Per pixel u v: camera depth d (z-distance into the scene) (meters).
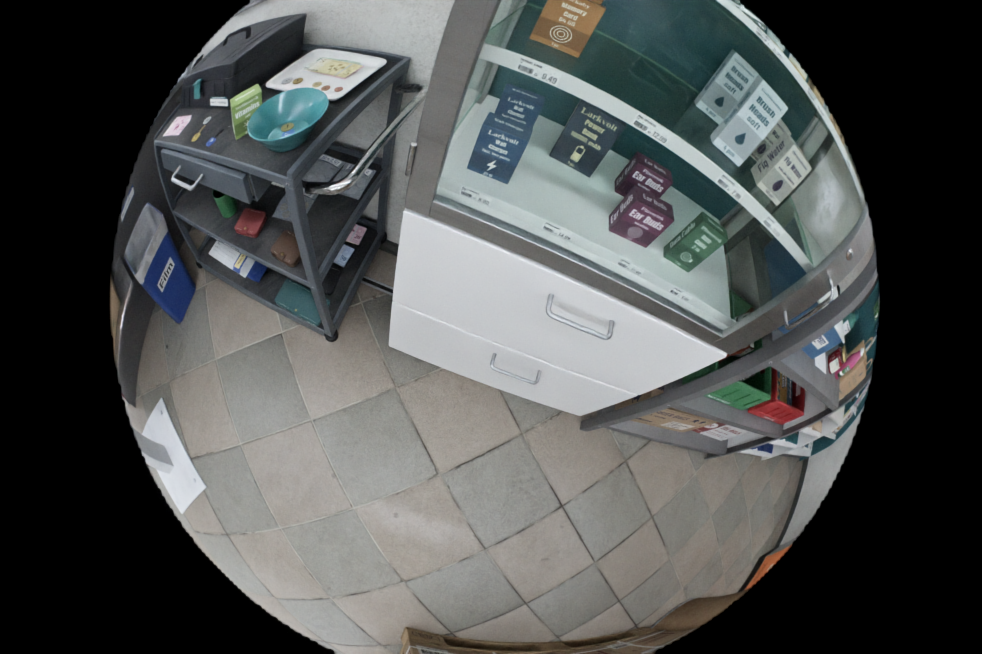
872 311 0.601
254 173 0.472
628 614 0.985
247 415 1.002
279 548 0.810
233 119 0.420
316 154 0.508
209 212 0.752
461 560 1.017
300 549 0.846
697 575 1.129
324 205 0.872
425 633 0.783
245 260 1.042
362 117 0.876
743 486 1.435
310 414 1.094
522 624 0.911
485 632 0.860
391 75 0.624
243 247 0.756
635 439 1.394
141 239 0.689
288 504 0.919
